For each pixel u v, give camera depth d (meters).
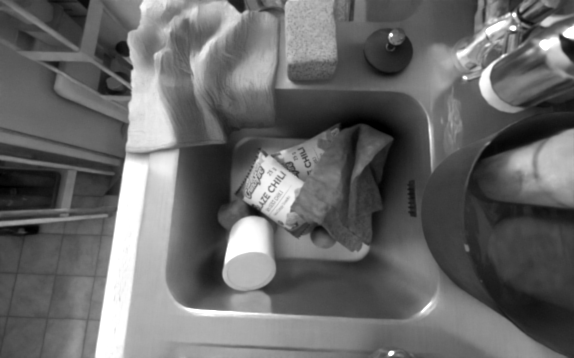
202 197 0.266
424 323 0.187
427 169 0.214
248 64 0.217
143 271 0.196
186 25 0.208
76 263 1.035
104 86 0.828
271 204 0.261
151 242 0.200
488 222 0.197
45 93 0.724
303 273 0.287
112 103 0.918
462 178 0.153
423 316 0.188
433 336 0.186
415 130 0.237
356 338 0.186
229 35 0.206
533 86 0.057
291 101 0.248
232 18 0.222
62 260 1.038
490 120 0.213
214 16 0.219
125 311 0.194
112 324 0.192
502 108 0.067
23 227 1.024
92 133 0.896
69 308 1.005
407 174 0.249
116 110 0.936
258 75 0.214
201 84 0.204
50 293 1.016
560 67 0.050
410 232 0.239
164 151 0.213
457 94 0.218
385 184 0.303
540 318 0.169
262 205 0.272
